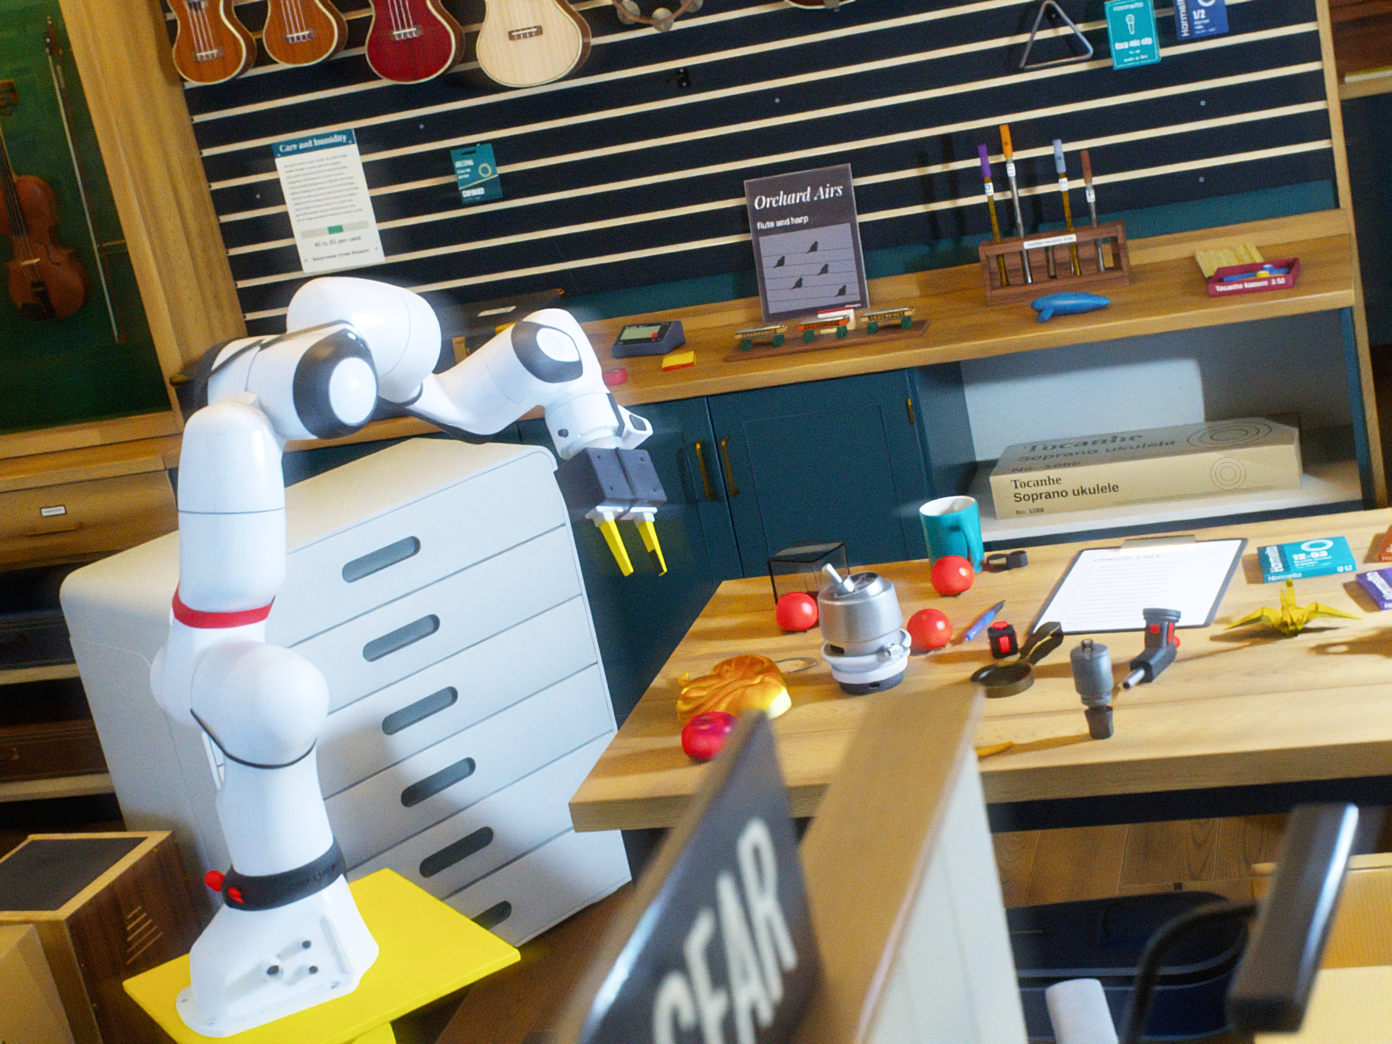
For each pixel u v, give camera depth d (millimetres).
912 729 1114
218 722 2277
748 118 4596
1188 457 4181
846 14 4471
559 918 4076
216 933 2367
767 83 4575
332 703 3706
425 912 2512
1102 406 4589
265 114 4884
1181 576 2843
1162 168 4417
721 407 4296
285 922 2349
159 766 3693
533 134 4733
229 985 2332
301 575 3646
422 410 2628
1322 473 4198
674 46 4588
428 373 2509
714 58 4588
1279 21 4254
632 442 2771
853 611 2648
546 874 4047
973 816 1143
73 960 3391
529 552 3964
